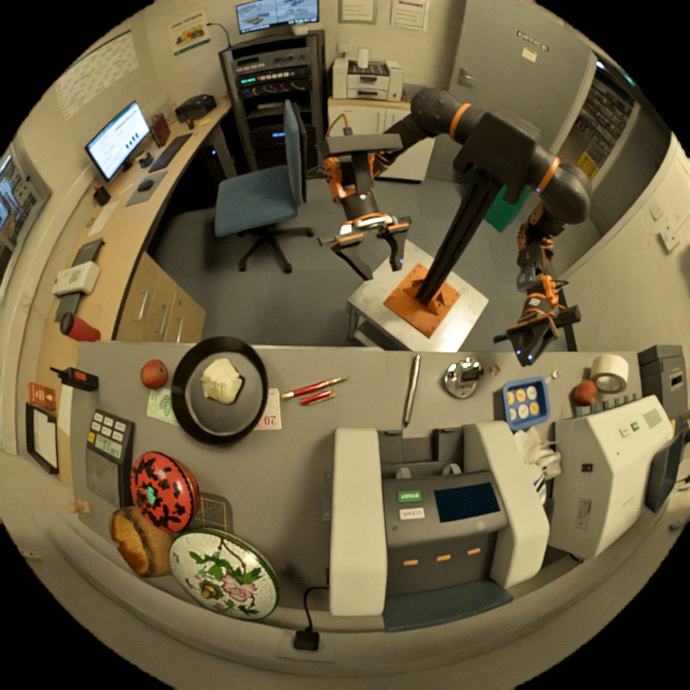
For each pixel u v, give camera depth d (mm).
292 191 1161
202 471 433
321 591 356
